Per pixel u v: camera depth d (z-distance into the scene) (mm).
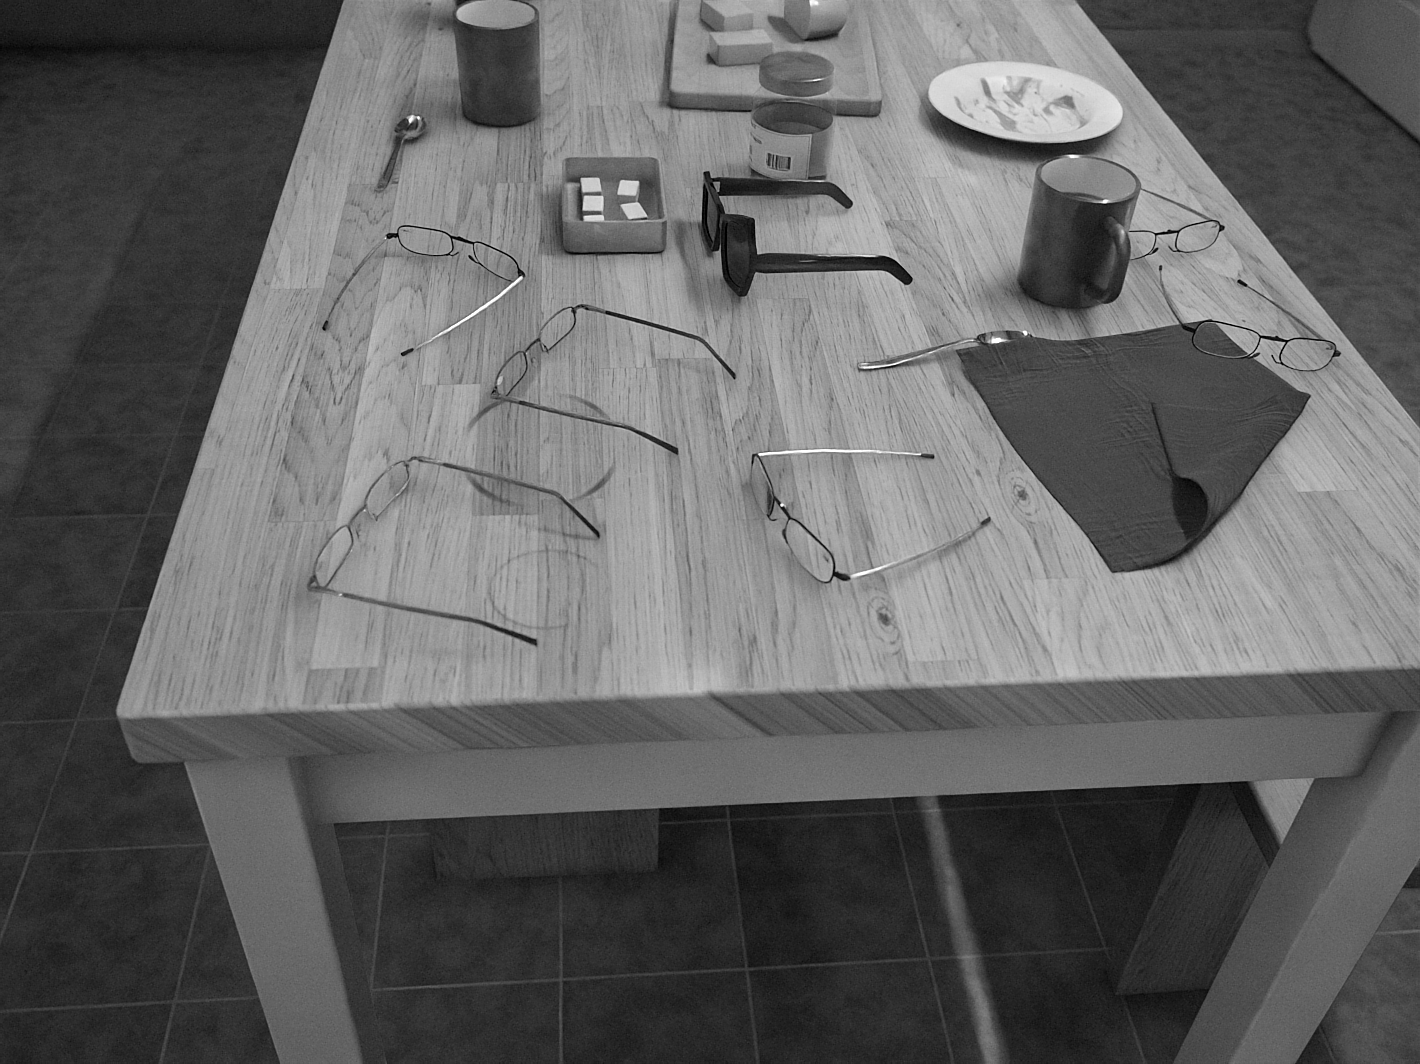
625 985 1472
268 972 934
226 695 750
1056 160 1082
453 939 1507
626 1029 1434
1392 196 2983
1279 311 1103
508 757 844
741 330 1052
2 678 1773
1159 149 1327
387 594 815
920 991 1480
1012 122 1350
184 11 3308
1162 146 1332
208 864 1569
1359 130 3243
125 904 1525
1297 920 1021
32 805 1623
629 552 852
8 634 1833
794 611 817
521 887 1561
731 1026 1441
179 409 2230
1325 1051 1444
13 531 1990
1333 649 809
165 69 3257
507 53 1262
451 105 1344
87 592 1900
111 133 2987
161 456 2135
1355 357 1054
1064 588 841
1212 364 1038
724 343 1037
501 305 1066
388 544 849
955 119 1315
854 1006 1463
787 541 854
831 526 878
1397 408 1004
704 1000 1462
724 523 876
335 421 944
